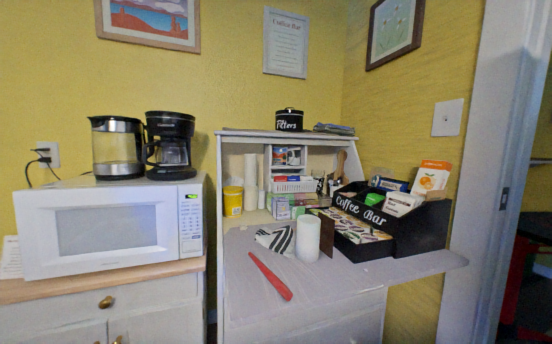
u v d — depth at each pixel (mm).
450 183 623
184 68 880
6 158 733
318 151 1131
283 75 1010
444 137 638
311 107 1102
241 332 623
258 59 978
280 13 961
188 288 636
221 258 571
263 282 422
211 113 940
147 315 589
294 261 502
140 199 557
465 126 584
